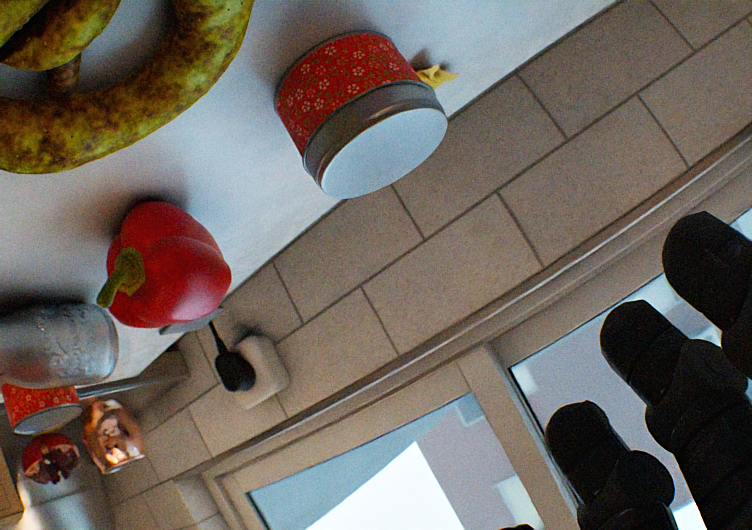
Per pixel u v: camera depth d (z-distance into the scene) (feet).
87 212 0.792
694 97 1.278
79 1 0.348
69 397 1.164
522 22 0.940
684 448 0.319
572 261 1.535
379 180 0.903
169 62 0.537
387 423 2.194
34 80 0.466
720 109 1.233
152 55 0.548
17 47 0.346
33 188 0.639
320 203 1.350
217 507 2.718
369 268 1.898
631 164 1.417
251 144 0.913
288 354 2.099
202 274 0.872
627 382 0.419
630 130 1.409
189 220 0.908
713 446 0.284
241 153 0.923
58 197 0.701
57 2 0.350
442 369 2.062
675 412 0.348
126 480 2.867
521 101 1.588
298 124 0.773
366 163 0.808
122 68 0.554
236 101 0.768
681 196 1.519
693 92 1.278
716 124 1.247
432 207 1.768
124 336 1.447
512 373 2.054
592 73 1.455
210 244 0.957
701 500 0.277
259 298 2.166
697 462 0.293
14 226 0.680
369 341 1.908
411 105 0.713
